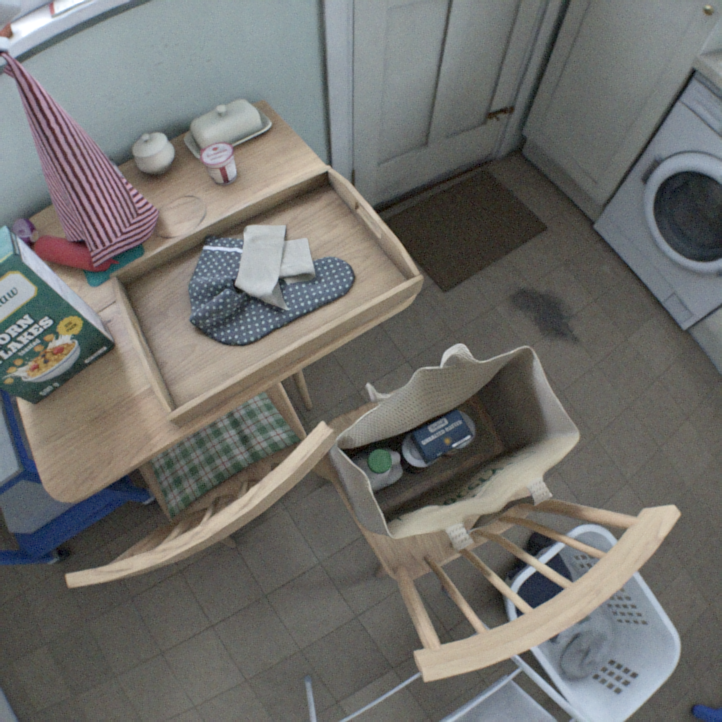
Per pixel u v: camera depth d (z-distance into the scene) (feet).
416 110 4.466
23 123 2.192
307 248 2.501
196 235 2.430
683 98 3.451
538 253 5.524
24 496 3.204
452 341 5.011
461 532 2.003
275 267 2.375
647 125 3.979
